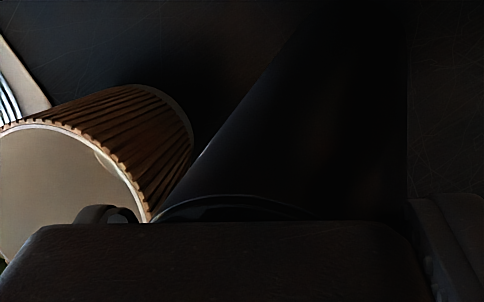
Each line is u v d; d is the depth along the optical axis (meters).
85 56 0.329
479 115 0.230
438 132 0.241
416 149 0.249
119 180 0.348
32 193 0.308
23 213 0.300
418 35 0.230
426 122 0.242
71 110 0.248
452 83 0.230
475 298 0.065
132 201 0.329
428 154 0.247
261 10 0.261
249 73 0.277
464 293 0.066
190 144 0.294
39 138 0.300
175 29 0.290
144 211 0.220
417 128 0.245
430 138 0.244
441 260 0.073
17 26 0.348
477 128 0.232
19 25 0.347
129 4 0.299
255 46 0.270
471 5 0.216
